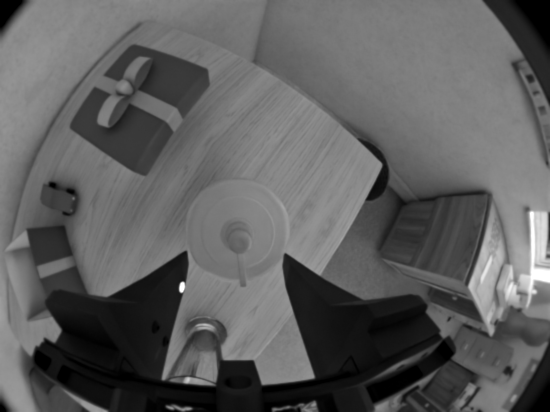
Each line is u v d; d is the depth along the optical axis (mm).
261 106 293
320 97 1003
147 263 265
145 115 171
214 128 281
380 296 1312
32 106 143
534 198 345
